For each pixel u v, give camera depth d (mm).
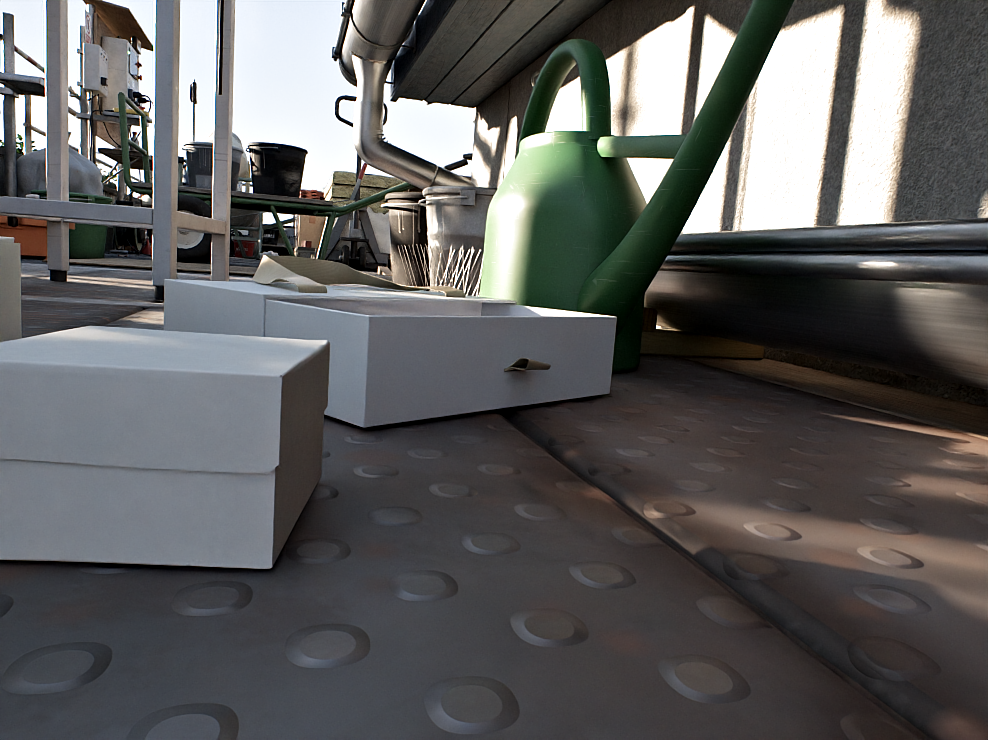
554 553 206
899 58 698
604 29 1368
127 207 1015
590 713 132
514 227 615
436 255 1415
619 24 1305
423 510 234
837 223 770
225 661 140
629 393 507
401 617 162
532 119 757
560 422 390
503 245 630
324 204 3483
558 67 694
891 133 704
